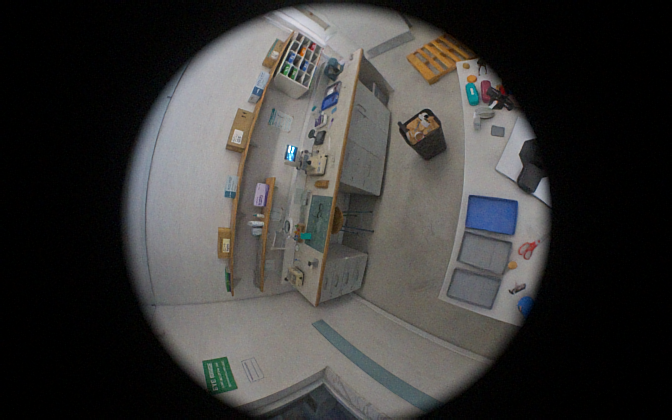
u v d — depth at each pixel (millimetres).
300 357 1002
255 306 1515
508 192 510
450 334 1218
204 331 920
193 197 1117
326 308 1794
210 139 1118
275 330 1247
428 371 884
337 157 1442
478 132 609
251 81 1204
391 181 1985
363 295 2138
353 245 2367
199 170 1114
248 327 1177
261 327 1233
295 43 1158
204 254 1246
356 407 672
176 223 1033
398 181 1911
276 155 1610
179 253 1069
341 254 1860
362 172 1683
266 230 1454
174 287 1030
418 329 1479
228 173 1308
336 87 1560
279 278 1848
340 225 1719
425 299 1512
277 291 1884
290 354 1011
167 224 972
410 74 1743
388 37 1713
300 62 1251
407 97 1808
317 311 1701
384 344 1263
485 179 600
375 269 2049
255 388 624
